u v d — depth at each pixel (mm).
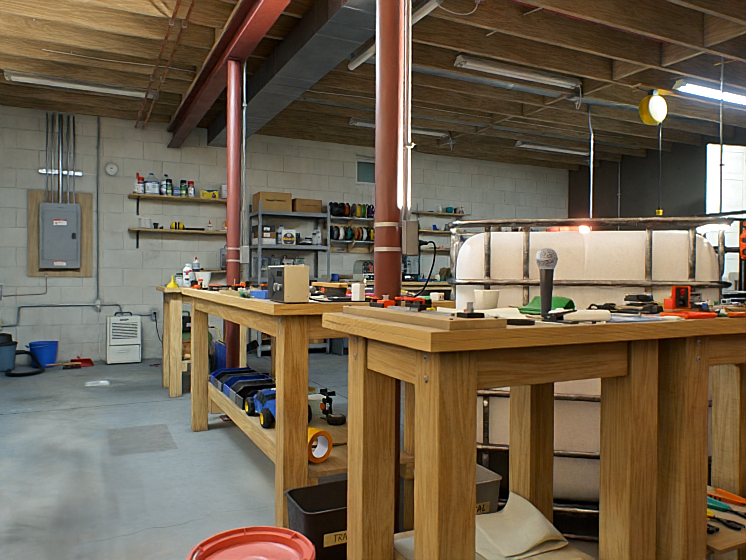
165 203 6653
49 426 3681
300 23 3746
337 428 2561
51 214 6049
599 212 8777
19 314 6022
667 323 1289
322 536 1649
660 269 2109
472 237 2345
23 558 1990
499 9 3897
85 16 3900
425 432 1130
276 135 6990
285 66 4057
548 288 1335
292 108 5821
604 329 1204
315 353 7114
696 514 1432
